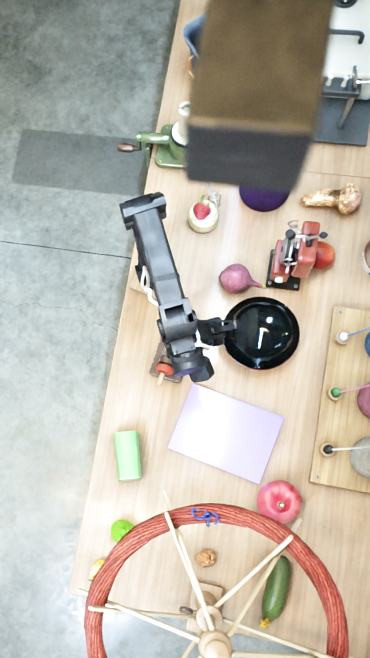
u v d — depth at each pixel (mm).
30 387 2664
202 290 1738
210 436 1653
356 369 1616
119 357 1743
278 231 1733
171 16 2871
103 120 2833
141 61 2855
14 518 2575
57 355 2670
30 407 2649
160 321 1324
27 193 2830
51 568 2515
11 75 2954
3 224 2822
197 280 1746
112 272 2696
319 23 272
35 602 2501
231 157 293
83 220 2762
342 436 1592
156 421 1695
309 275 1697
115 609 1221
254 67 274
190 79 1859
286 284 1695
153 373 1699
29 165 2854
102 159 2799
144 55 2858
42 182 2828
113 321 2656
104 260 2712
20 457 2617
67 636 2457
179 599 1604
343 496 1583
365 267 1659
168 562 1624
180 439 1665
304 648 1167
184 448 1659
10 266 2780
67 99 2882
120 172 2774
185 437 1664
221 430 1652
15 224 2812
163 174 1819
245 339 1676
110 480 1687
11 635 2493
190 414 1672
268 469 1625
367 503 1571
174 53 1883
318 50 270
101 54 2895
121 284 2680
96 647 1209
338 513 1578
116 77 2861
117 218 2737
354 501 1577
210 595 1559
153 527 1230
